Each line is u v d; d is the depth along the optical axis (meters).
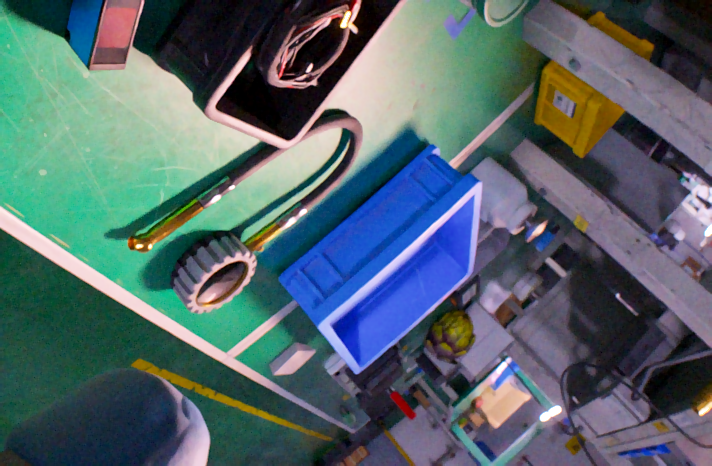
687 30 0.739
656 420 0.834
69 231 0.400
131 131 0.372
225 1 0.307
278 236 0.556
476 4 0.433
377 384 0.953
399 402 1.094
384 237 0.579
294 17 0.277
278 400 3.863
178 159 0.411
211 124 0.406
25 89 0.312
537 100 0.722
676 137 0.449
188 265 0.481
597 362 1.368
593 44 0.508
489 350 1.210
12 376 1.998
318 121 0.458
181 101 0.378
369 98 0.491
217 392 3.124
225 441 3.880
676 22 0.752
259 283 0.599
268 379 0.822
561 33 0.529
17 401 2.126
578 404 1.285
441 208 0.555
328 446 6.339
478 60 0.558
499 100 0.648
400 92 0.512
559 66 0.649
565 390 1.373
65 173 0.365
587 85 0.621
